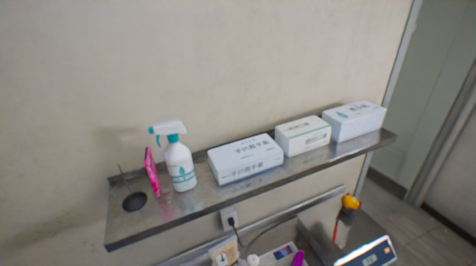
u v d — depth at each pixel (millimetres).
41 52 536
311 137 815
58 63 558
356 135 897
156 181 680
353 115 865
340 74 947
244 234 1193
